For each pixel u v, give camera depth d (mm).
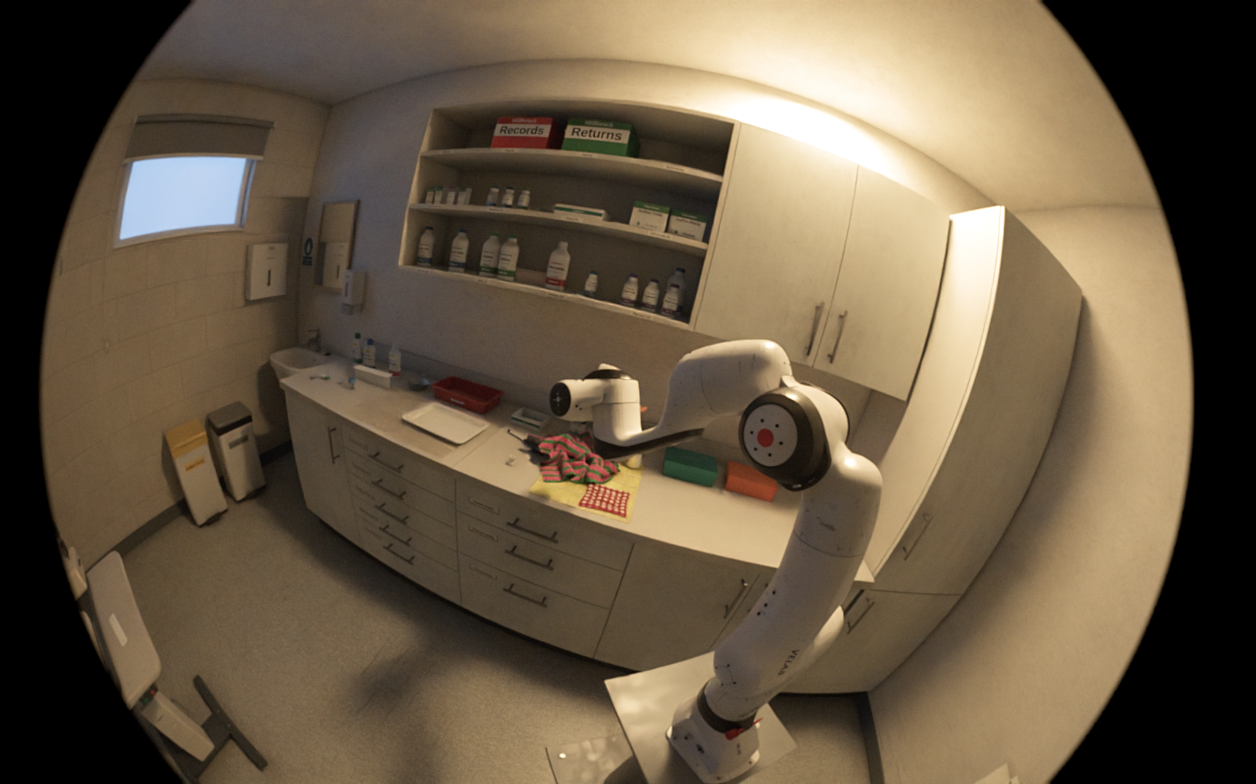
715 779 397
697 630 1073
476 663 1188
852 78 723
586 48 1017
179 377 930
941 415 791
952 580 825
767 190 909
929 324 891
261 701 510
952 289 788
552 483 1105
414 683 988
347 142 1400
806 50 690
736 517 1133
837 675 1046
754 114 1064
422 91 1250
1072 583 299
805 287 968
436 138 1112
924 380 911
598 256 1354
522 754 850
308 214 1588
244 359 1438
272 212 1319
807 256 940
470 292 1511
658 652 1146
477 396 1574
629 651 1173
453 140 1212
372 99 1295
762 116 1059
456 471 1043
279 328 1685
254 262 1258
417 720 839
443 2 629
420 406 1355
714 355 502
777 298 997
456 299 1535
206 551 899
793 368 1327
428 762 689
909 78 550
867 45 519
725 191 938
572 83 1152
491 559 1159
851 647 987
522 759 829
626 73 1102
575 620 1169
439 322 1586
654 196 1244
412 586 1451
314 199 1549
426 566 1274
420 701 924
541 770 801
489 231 1407
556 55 1090
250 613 826
